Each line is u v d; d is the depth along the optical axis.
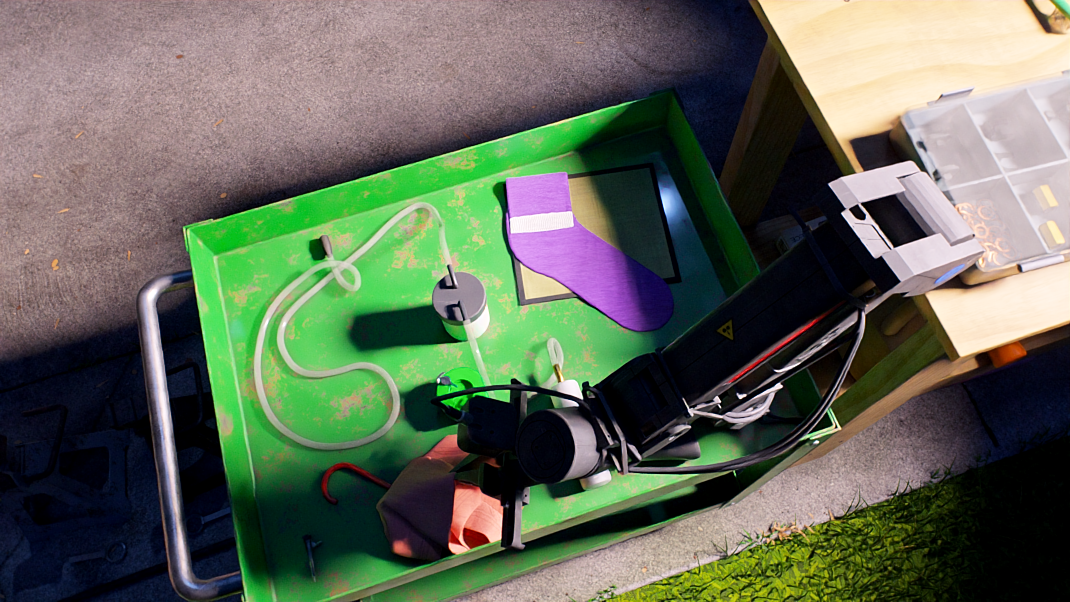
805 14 0.852
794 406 0.876
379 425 0.879
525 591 1.359
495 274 0.949
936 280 0.564
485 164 0.978
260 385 0.901
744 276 0.914
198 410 1.303
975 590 1.340
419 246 0.967
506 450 0.677
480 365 0.904
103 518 1.399
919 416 1.463
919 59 0.825
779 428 0.867
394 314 0.932
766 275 0.573
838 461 1.434
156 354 0.857
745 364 0.593
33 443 1.286
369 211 0.987
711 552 1.377
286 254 0.967
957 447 1.439
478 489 0.826
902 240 0.558
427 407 0.886
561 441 0.628
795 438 0.635
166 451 0.812
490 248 0.963
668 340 0.911
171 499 0.792
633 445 0.658
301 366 0.909
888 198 0.563
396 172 0.933
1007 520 1.371
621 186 0.990
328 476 0.854
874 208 0.570
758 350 0.582
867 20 0.847
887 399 0.994
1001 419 1.457
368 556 0.824
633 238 0.961
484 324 0.903
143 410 1.211
